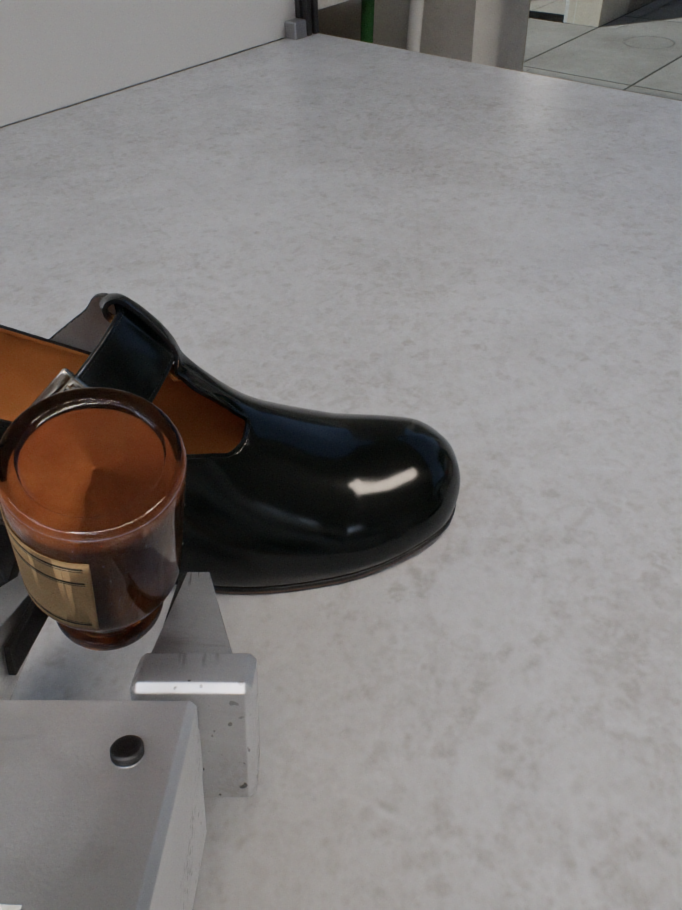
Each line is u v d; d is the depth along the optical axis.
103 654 0.280
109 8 0.745
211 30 0.841
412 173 0.603
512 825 0.231
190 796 0.150
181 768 0.141
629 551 0.308
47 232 0.545
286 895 0.218
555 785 0.239
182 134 0.685
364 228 0.534
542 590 0.295
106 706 0.153
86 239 0.534
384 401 0.386
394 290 0.469
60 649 0.282
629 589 0.294
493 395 0.387
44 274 0.498
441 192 0.574
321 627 0.285
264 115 0.716
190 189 0.594
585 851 0.225
